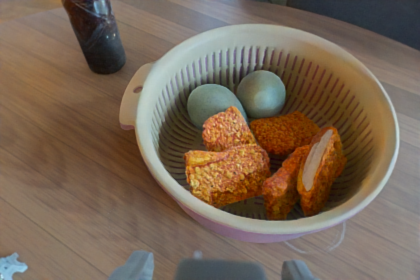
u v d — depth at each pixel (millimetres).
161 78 341
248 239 298
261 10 562
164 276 317
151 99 326
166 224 347
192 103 365
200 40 364
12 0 1880
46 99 448
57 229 344
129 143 406
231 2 576
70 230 344
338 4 612
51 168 386
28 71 479
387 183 374
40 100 447
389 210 355
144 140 285
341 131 376
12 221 349
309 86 404
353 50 503
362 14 600
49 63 488
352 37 521
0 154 397
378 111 312
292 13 557
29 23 543
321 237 339
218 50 384
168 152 372
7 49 506
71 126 421
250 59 405
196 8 566
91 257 328
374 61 489
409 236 339
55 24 541
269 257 327
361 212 354
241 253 330
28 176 380
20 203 361
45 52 502
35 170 385
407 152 398
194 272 86
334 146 315
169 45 511
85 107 439
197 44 363
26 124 423
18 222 349
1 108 439
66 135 413
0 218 351
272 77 365
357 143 346
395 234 340
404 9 562
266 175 322
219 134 330
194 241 337
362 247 333
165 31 530
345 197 319
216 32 369
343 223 347
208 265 91
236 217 246
